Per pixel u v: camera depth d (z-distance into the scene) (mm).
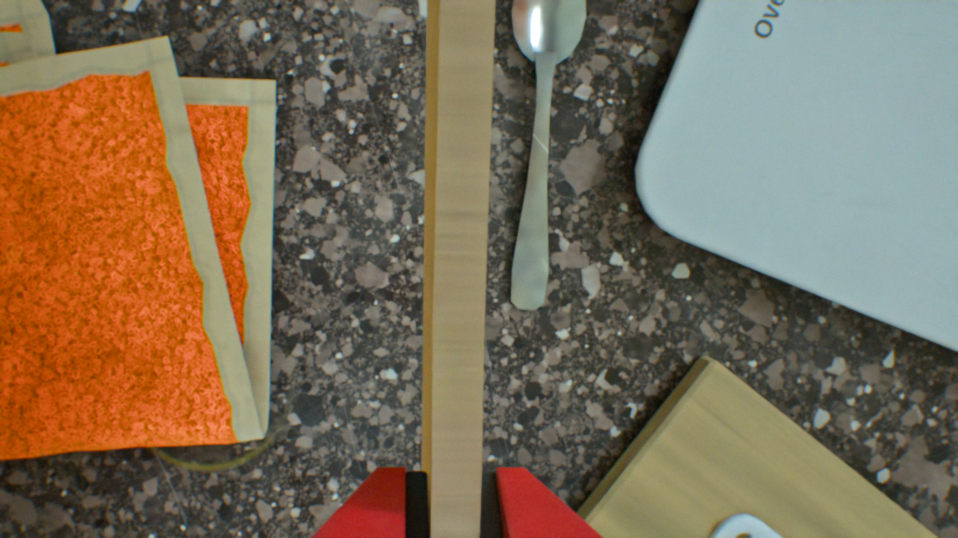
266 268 446
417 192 453
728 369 462
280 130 449
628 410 461
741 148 440
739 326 462
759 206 442
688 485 446
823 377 464
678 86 438
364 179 451
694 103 439
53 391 429
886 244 445
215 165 444
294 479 455
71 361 430
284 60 448
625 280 458
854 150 443
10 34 430
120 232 432
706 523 447
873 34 441
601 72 454
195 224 439
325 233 451
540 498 129
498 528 128
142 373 433
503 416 458
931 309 447
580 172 456
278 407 453
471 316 117
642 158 439
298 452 455
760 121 440
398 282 454
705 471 446
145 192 434
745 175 441
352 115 450
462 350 118
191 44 446
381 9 449
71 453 450
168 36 445
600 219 457
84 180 430
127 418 432
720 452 446
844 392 465
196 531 454
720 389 445
